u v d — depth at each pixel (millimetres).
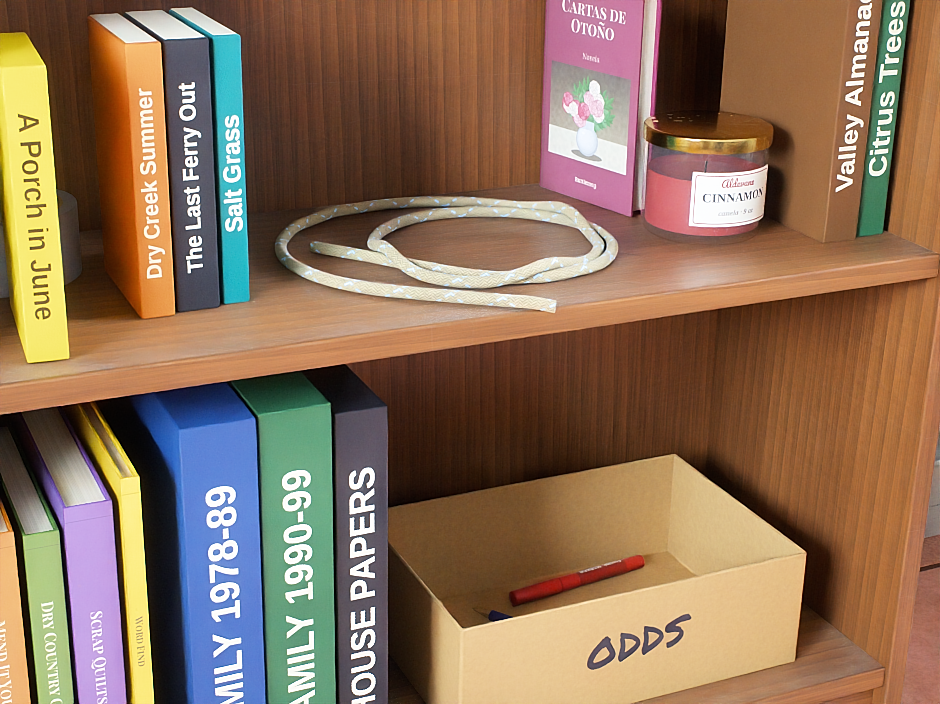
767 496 1401
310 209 1224
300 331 975
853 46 1115
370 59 1209
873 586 1278
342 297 1035
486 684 1154
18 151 869
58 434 1074
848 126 1137
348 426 1040
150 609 1148
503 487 1345
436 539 1334
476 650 1140
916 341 1187
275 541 1042
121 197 993
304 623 1074
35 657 995
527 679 1169
